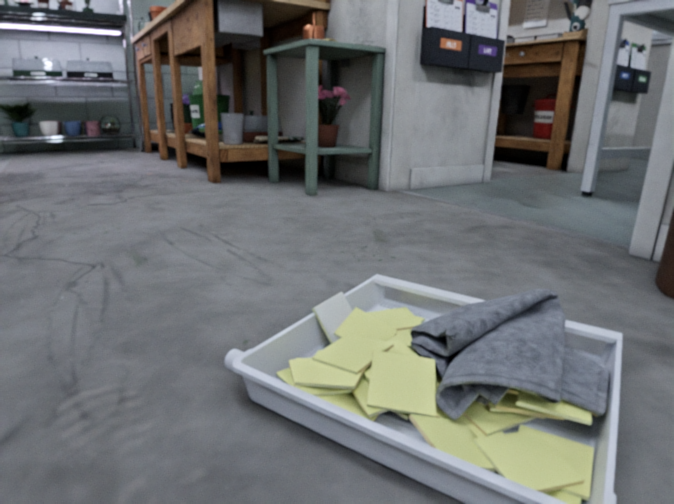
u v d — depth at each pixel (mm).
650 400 547
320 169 2414
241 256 1070
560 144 2963
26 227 1284
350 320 675
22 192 1822
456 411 475
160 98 2911
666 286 880
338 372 525
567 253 1154
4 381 554
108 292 841
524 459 422
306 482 419
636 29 2806
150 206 1593
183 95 4017
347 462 445
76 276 916
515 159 3710
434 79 1970
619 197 2033
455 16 1920
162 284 888
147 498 393
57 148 3678
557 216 1590
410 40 1840
